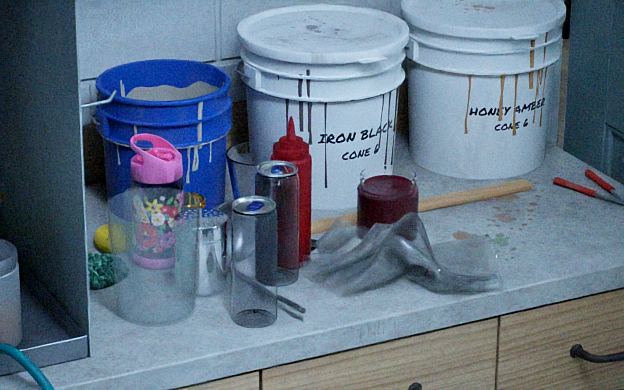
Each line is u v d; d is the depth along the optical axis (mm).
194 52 2793
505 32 2694
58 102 2196
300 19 2752
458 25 2705
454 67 2734
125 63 2748
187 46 2785
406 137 2967
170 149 2484
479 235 2605
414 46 2766
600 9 2994
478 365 2469
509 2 2841
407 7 2789
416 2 2838
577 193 2752
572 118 3124
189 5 2762
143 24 2739
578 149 3121
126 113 2572
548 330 2504
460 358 2451
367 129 2656
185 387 2270
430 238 2595
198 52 2796
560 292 2483
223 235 2398
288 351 2314
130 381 2224
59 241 2286
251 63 2651
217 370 2275
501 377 2495
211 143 2614
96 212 2674
